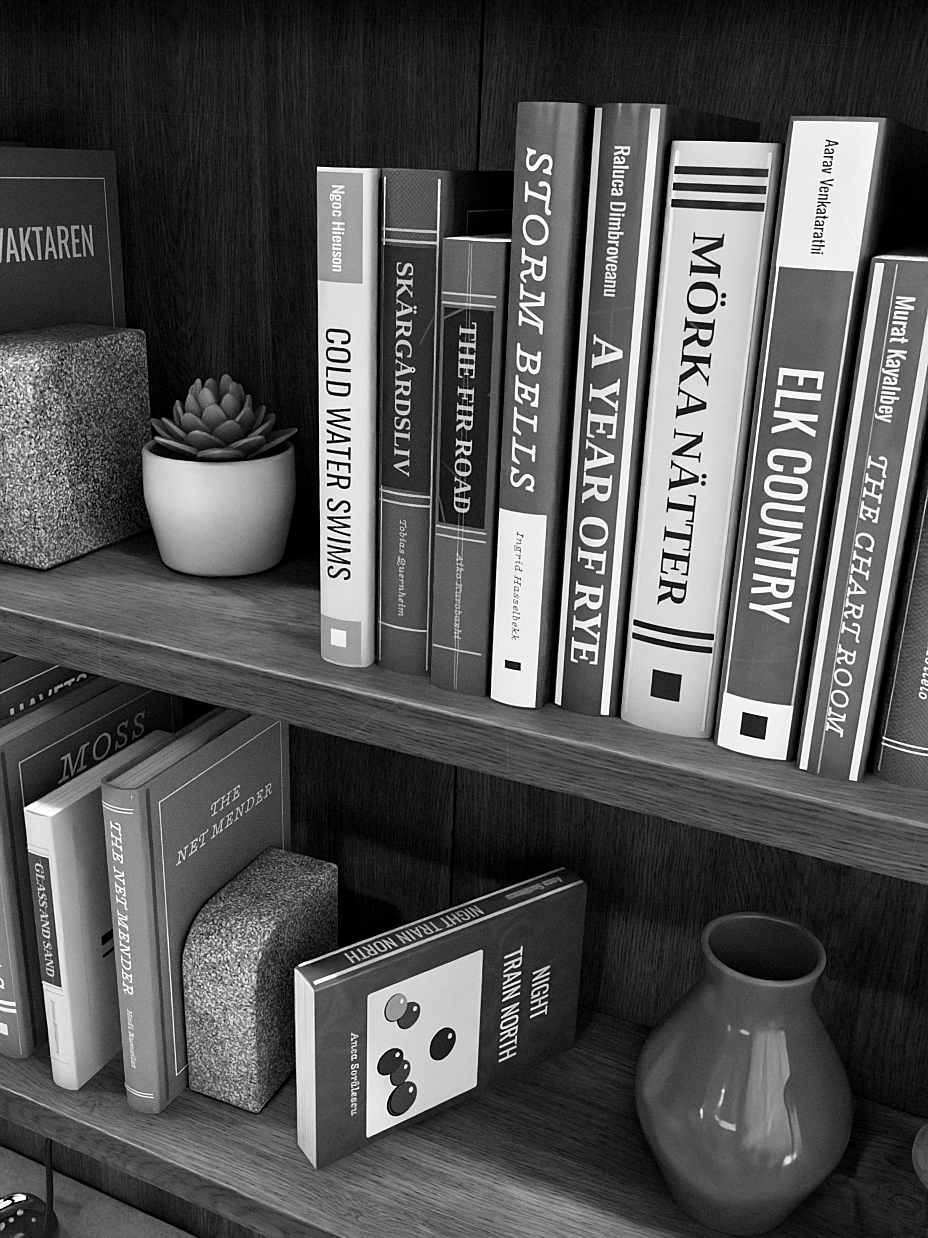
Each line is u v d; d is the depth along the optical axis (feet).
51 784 2.401
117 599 2.034
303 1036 2.173
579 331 1.514
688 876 2.487
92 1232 3.577
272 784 2.518
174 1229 3.597
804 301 1.361
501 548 1.616
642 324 1.475
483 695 1.715
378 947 2.201
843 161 1.299
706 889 2.479
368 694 1.712
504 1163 2.269
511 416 1.549
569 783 1.611
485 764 1.660
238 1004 2.276
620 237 1.443
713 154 1.369
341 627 1.778
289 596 2.077
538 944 2.397
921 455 1.399
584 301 1.492
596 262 1.468
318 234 1.602
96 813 2.304
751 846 2.404
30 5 2.518
